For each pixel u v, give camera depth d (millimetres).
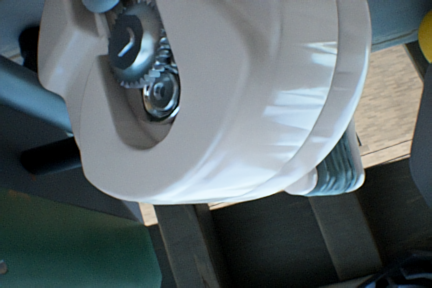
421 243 513
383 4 421
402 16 443
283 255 547
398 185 535
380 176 543
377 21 444
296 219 554
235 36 90
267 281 543
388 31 463
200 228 540
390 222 527
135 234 285
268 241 555
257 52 89
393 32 466
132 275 265
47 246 218
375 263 484
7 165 230
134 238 282
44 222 223
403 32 469
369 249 489
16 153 245
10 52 387
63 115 190
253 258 554
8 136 251
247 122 92
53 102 182
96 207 271
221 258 548
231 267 558
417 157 86
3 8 340
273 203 565
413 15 445
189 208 549
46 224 224
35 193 232
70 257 228
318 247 540
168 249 542
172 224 549
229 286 534
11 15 348
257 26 91
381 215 532
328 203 512
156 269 290
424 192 84
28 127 276
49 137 289
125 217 292
